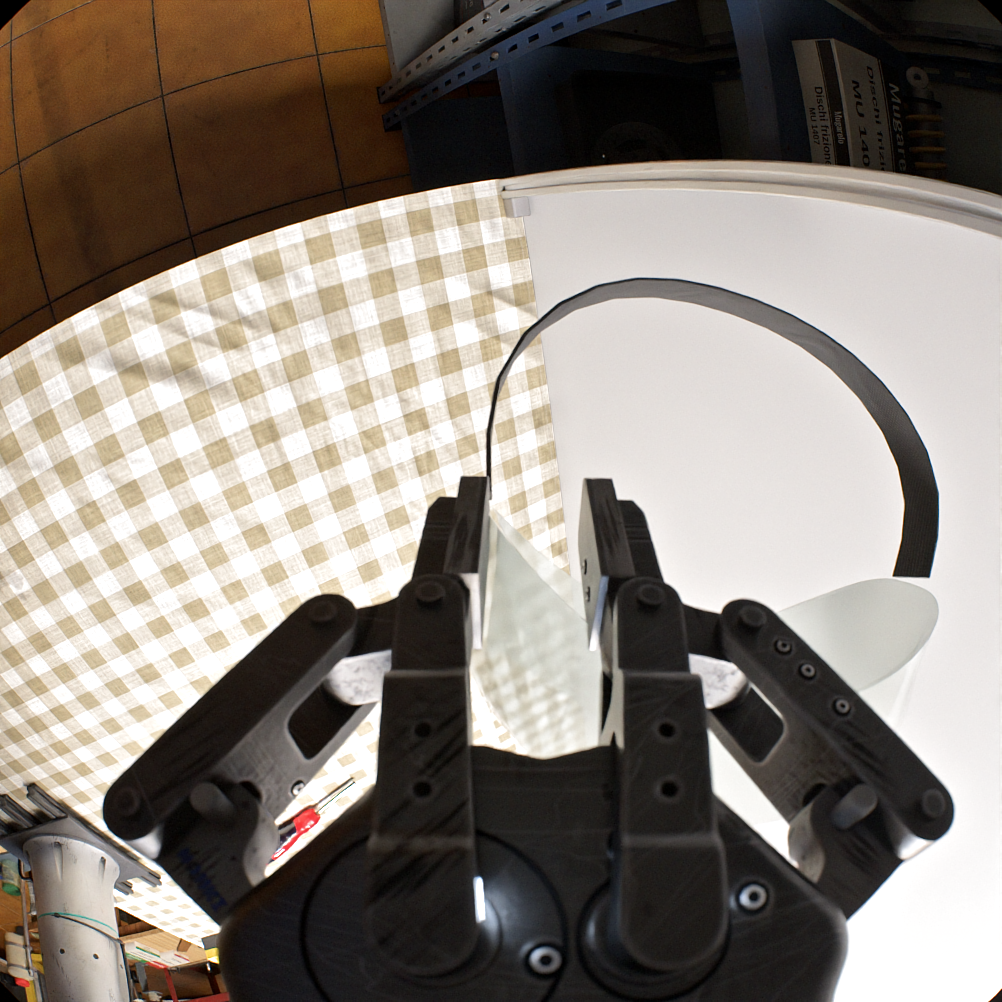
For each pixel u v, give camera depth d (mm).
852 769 61
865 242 205
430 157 912
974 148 378
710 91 636
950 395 198
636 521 119
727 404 352
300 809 652
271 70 749
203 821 62
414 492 537
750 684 89
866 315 226
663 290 168
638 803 57
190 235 846
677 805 56
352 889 52
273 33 702
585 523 125
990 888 200
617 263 385
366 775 687
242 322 382
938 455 217
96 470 360
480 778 66
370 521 525
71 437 337
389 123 907
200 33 622
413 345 469
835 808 60
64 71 497
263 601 498
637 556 109
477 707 737
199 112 723
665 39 614
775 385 306
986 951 187
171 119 699
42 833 405
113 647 424
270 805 76
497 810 62
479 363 511
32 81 461
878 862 53
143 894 566
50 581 365
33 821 410
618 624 88
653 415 431
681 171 268
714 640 89
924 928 269
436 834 53
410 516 546
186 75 663
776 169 212
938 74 349
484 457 562
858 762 61
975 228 135
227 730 68
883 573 277
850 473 278
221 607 475
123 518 389
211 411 399
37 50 422
